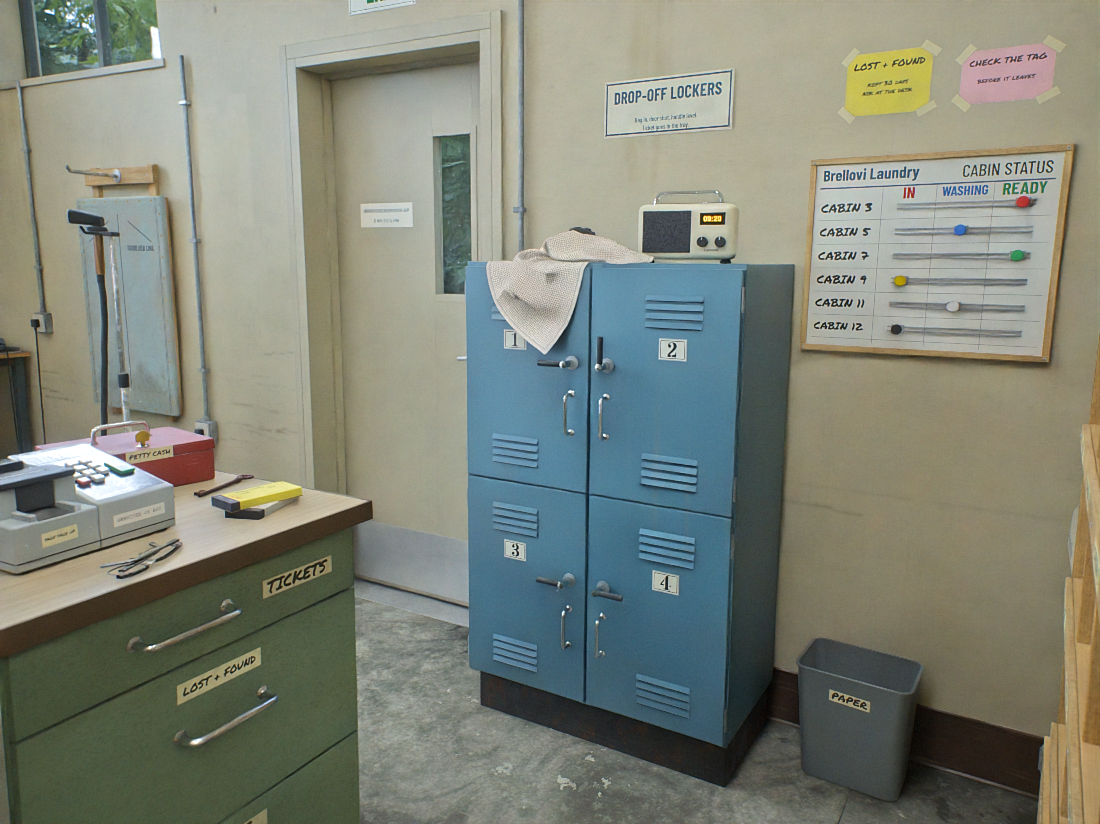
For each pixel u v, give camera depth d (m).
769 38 2.267
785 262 2.326
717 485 2.040
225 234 3.470
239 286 3.472
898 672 2.269
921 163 2.110
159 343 3.700
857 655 2.324
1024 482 2.106
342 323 3.417
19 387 4.300
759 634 2.332
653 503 2.136
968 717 2.250
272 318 3.400
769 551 2.347
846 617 2.378
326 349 3.385
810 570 2.411
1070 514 2.066
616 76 2.503
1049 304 2.010
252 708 1.326
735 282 1.947
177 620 1.235
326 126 3.262
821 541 2.383
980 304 2.083
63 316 4.135
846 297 2.243
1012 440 2.106
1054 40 1.952
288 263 3.310
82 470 1.340
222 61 3.335
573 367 2.196
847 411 2.297
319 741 1.512
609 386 2.153
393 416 3.347
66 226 4.016
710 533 2.067
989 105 2.034
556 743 2.390
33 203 4.105
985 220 2.057
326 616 1.496
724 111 2.351
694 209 2.193
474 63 2.926
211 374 3.640
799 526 2.409
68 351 4.156
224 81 3.345
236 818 1.367
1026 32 1.978
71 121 3.879
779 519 2.410
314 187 3.257
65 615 1.065
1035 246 2.013
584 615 2.292
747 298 1.974
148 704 1.209
